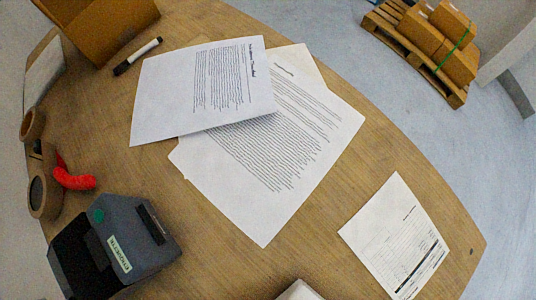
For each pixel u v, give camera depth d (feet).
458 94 3.953
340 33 4.986
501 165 3.830
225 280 0.868
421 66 4.645
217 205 0.970
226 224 0.946
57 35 1.507
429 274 0.823
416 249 0.876
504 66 3.288
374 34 4.944
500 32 3.117
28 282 0.506
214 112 1.101
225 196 0.982
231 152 1.039
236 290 0.854
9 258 0.458
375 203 0.957
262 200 0.975
